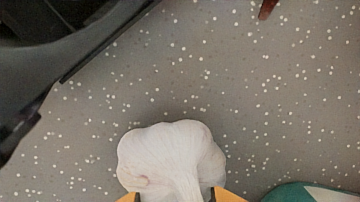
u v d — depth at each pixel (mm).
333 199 239
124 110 226
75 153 231
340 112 246
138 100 225
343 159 259
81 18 204
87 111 223
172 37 216
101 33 111
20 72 112
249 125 241
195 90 228
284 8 219
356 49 233
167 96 227
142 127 231
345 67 236
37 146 226
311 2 219
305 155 254
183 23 214
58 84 216
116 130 230
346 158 259
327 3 221
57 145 228
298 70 233
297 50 228
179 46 218
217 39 219
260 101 236
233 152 246
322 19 224
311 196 238
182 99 229
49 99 218
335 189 260
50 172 233
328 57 232
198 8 212
